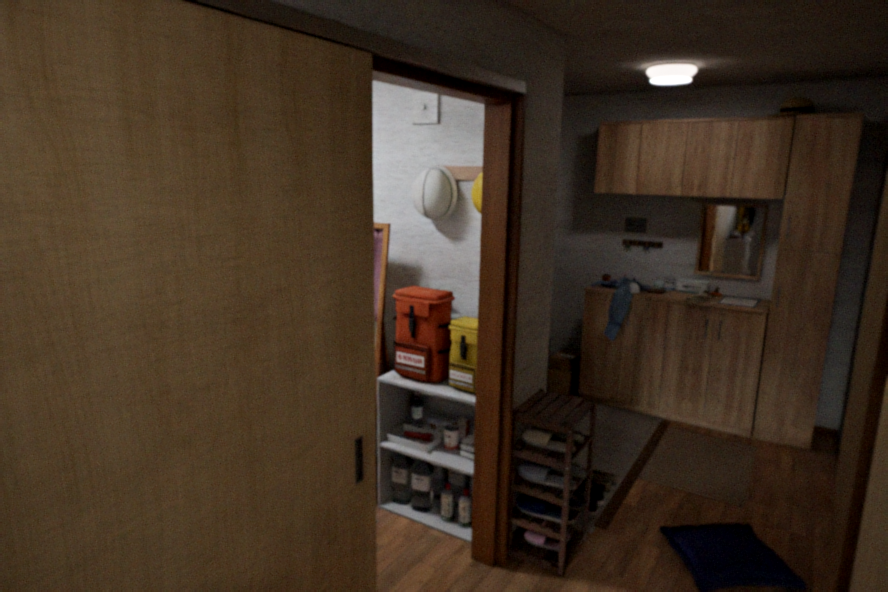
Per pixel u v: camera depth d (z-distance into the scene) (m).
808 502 3.364
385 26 1.640
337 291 1.542
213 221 1.197
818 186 3.674
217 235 1.209
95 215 1.000
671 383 4.352
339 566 1.697
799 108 3.729
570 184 4.903
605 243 4.832
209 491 1.273
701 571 2.649
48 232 0.943
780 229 3.839
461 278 3.130
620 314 4.403
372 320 1.684
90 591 1.077
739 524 2.985
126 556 1.128
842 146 3.578
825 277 3.735
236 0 1.170
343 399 1.618
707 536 2.834
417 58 1.697
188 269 1.162
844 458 3.080
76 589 1.054
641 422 4.390
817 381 3.856
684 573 2.747
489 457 2.665
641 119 4.525
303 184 1.393
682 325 4.241
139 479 1.130
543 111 2.620
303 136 1.374
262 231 1.306
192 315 1.183
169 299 1.135
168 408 1.163
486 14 2.096
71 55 0.940
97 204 1.001
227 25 1.169
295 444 1.480
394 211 3.287
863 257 3.940
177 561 1.227
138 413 1.111
